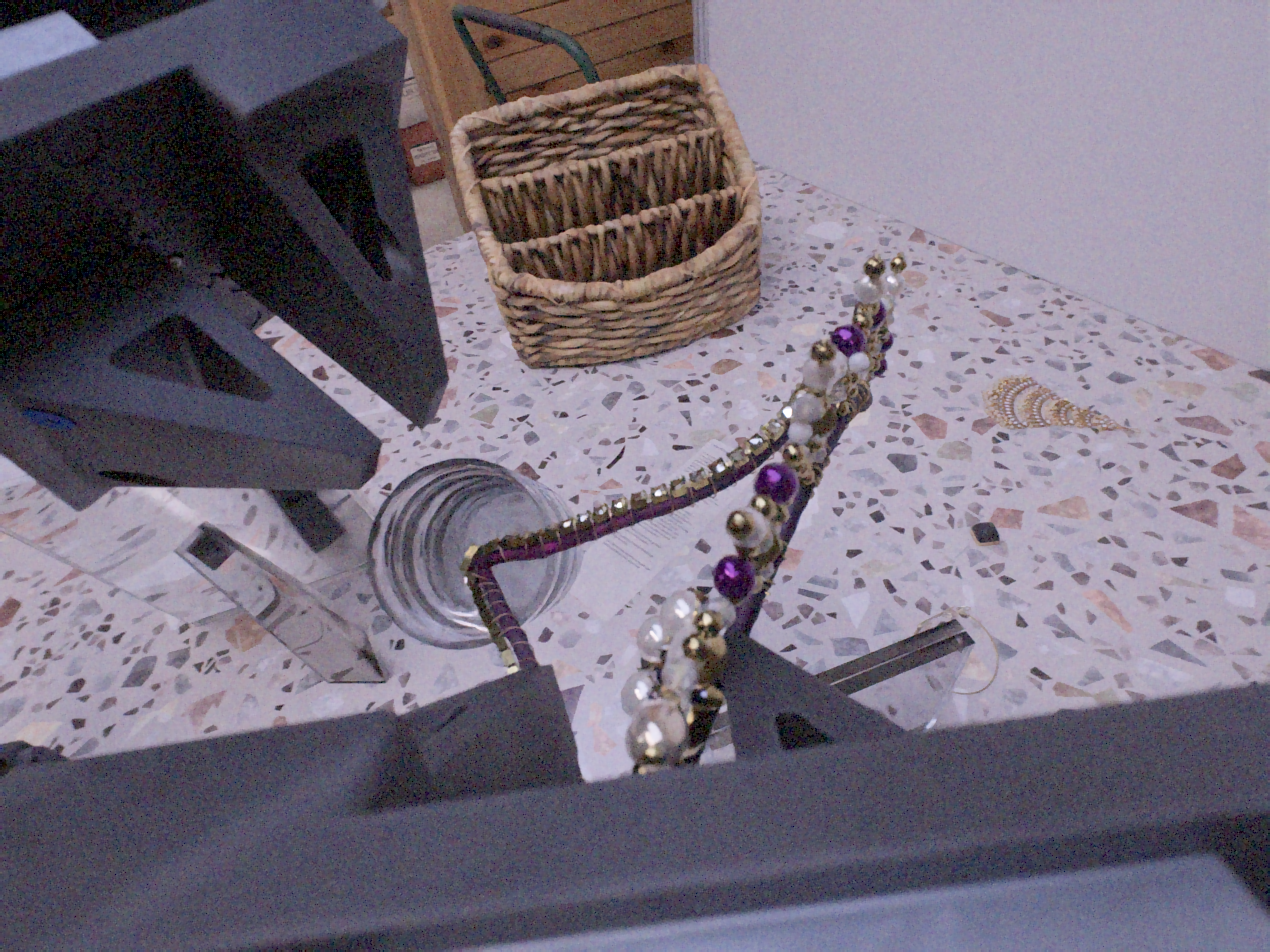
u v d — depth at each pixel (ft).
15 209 0.262
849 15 3.075
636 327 2.687
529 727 0.250
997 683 1.694
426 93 5.943
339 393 2.895
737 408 2.532
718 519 2.167
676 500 0.434
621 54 6.427
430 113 6.115
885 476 2.213
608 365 2.813
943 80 2.843
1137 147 2.362
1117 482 2.088
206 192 0.342
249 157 0.303
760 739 0.233
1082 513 2.022
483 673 1.879
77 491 0.380
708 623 0.252
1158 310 2.552
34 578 2.335
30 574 2.350
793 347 2.754
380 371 0.385
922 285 2.958
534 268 2.644
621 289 2.524
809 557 2.024
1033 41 2.483
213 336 0.326
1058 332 2.626
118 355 0.310
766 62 3.631
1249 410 2.232
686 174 2.834
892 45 2.965
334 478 0.369
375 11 0.334
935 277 2.990
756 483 0.283
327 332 0.386
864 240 3.284
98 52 0.266
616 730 1.722
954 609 1.850
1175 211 2.355
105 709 1.938
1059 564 1.910
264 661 1.989
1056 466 2.160
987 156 2.835
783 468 0.280
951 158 2.978
